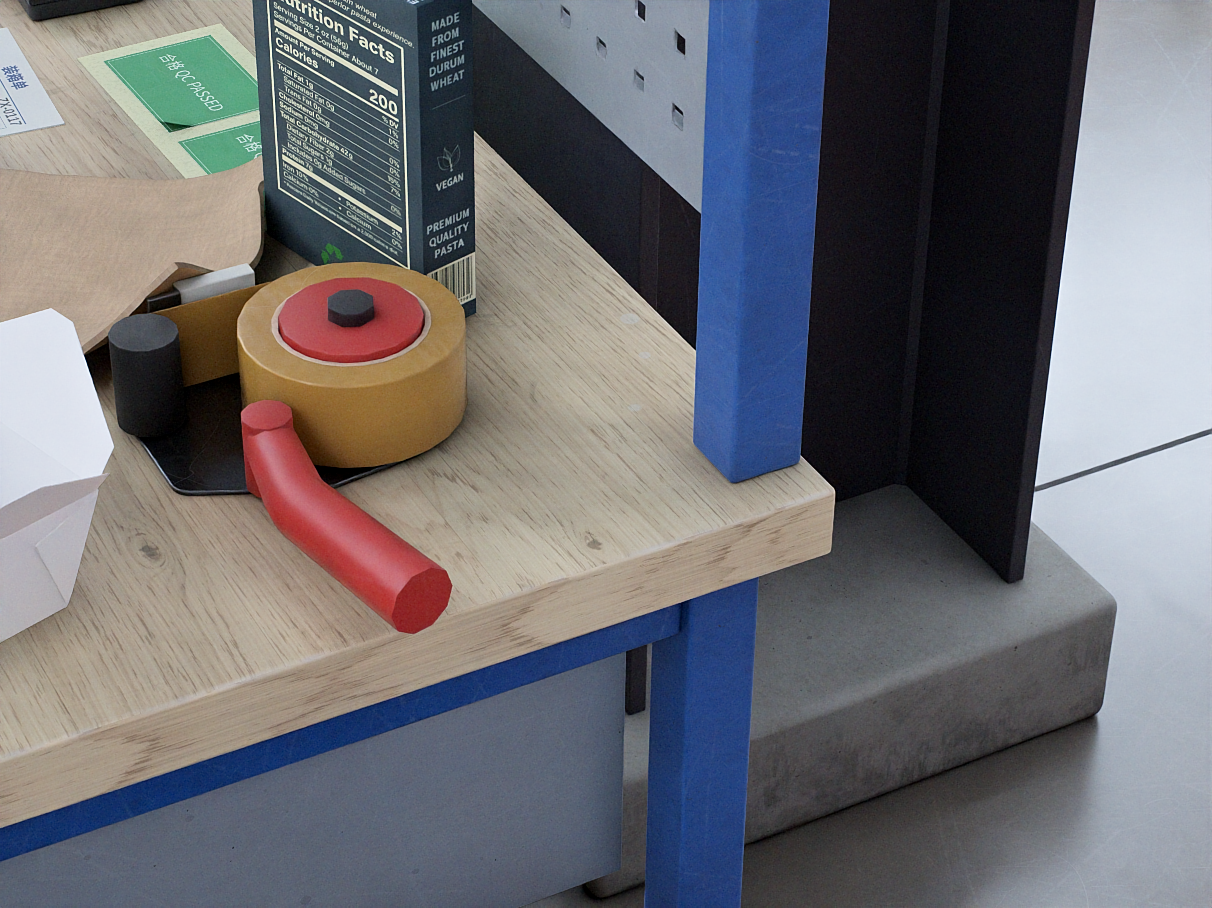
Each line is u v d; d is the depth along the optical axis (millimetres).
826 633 2340
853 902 2271
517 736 1460
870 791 2354
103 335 1404
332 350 1360
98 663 1260
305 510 1284
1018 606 2372
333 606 1295
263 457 1320
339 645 1273
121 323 1381
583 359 1461
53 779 1229
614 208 2017
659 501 1363
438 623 1291
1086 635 2383
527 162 2132
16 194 1577
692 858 1509
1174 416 2827
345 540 1265
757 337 1329
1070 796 2375
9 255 1527
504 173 1613
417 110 1398
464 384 1400
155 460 1380
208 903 1416
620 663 1468
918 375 2434
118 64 1709
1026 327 2261
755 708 2262
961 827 2343
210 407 1416
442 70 1395
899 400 2455
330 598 1300
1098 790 2382
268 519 1347
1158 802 2371
